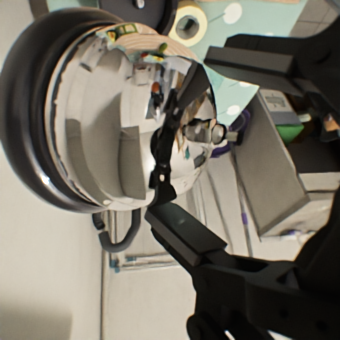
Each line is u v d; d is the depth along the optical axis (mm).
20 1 342
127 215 1466
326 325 62
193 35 354
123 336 1134
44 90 83
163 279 1295
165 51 83
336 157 1992
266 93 1551
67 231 567
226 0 333
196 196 1606
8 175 289
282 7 351
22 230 322
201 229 113
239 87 466
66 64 81
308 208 1142
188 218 119
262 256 1441
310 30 1318
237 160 1773
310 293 65
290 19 367
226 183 1697
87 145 81
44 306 396
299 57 72
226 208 1587
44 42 85
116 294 1226
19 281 308
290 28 379
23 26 350
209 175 1715
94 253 1018
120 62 77
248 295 74
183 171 93
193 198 1516
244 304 79
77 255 671
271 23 369
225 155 1839
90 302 867
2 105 82
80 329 676
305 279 69
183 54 88
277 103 1509
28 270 337
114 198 96
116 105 75
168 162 85
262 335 94
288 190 1231
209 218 1530
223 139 90
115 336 1130
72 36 88
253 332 96
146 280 1281
